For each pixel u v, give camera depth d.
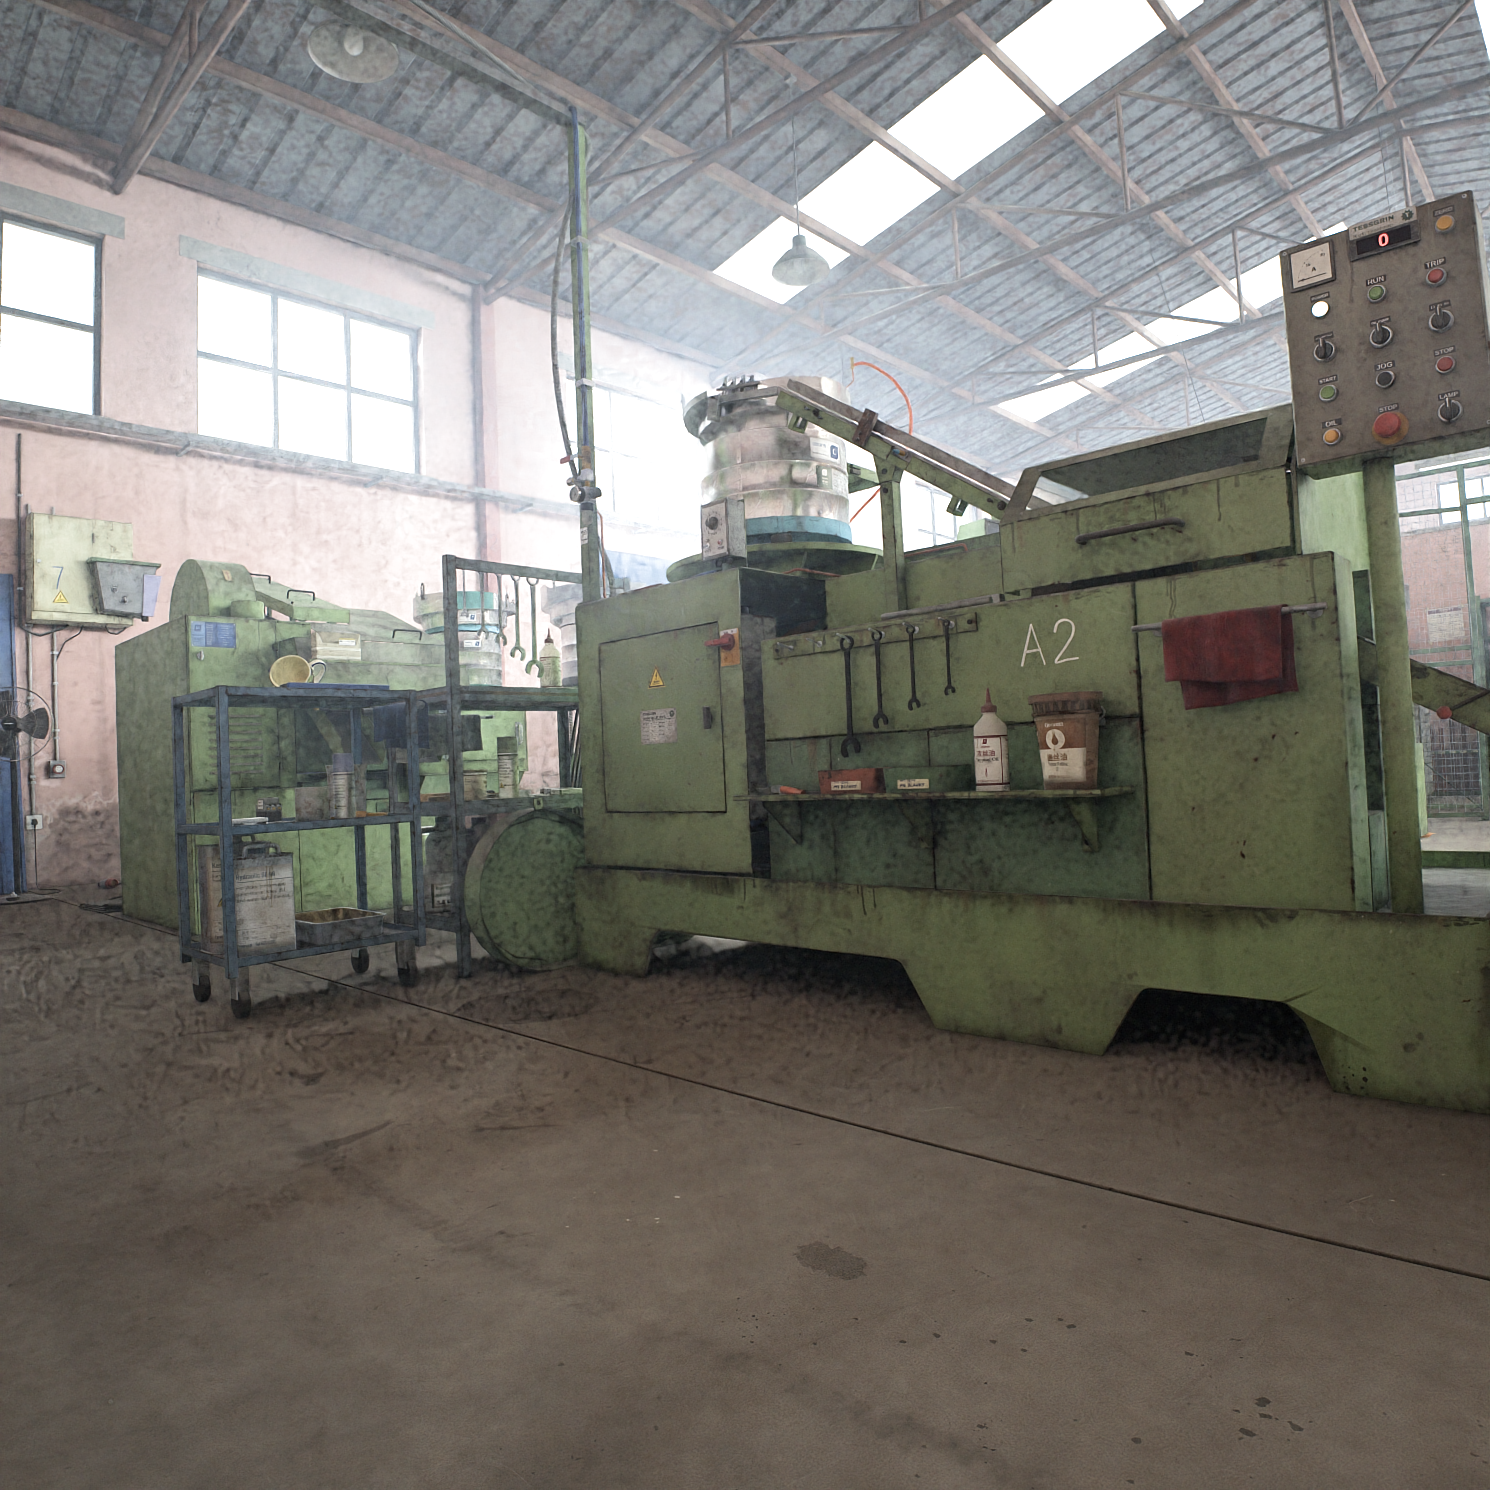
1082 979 1.878
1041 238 9.677
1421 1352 0.880
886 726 2.269
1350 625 1.697
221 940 2.604
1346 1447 0.765
